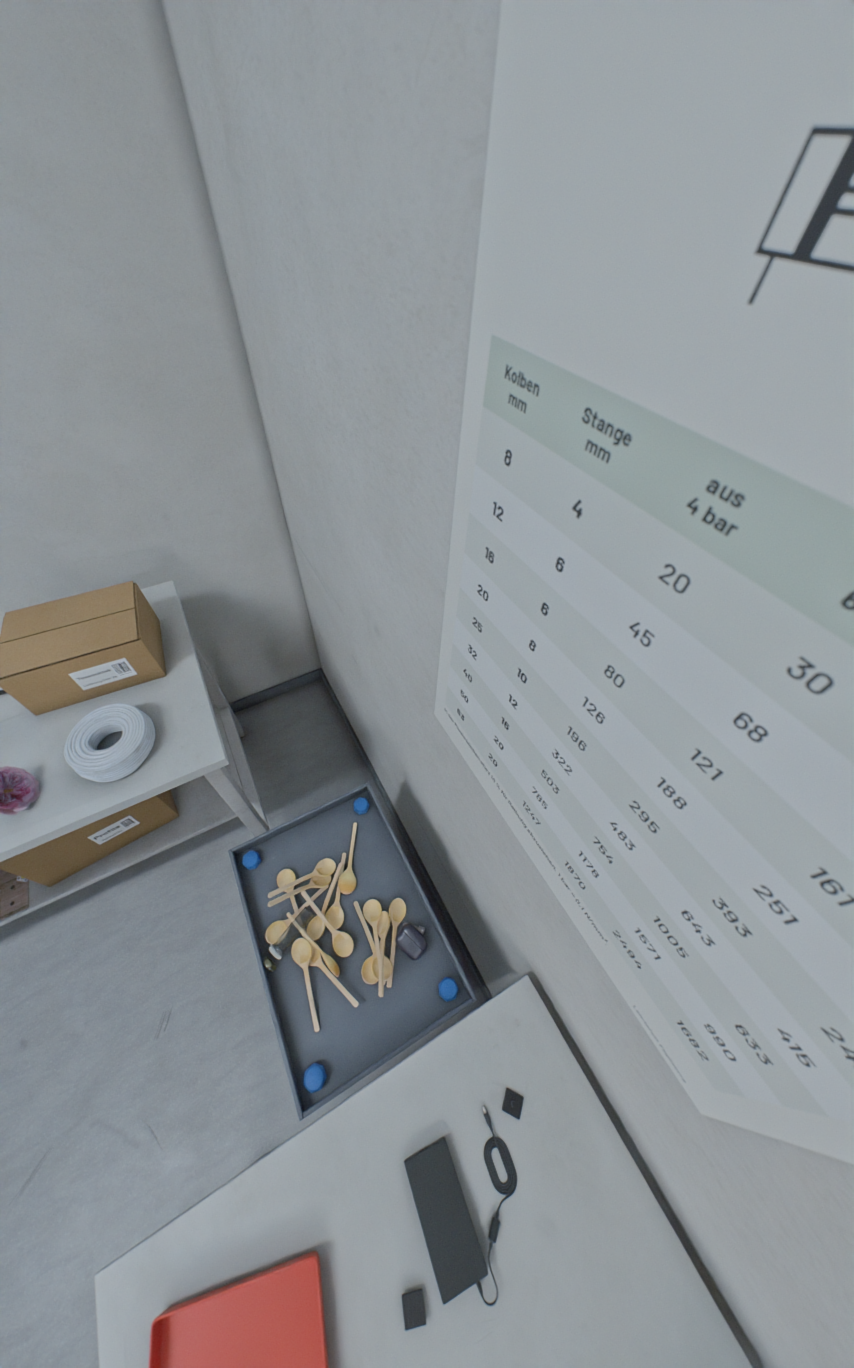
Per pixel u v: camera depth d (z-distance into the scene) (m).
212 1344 0.593
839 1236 0.373
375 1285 0.624
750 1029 0.372
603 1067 0.723
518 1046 0.782
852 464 0.188
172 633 1.230
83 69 0.749
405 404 0.509
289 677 2.087
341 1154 0.702
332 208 0.494
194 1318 0.605
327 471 0.875
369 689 1.296
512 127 0.268
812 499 0.204
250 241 0.781
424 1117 0.727
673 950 0.428
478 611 0.527
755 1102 0.402
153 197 0.881
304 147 0.499
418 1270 0.631
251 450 1.300
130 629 1.038
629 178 0.222
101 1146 1.202
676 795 0.349
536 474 0.357
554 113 0.243
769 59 0.167
